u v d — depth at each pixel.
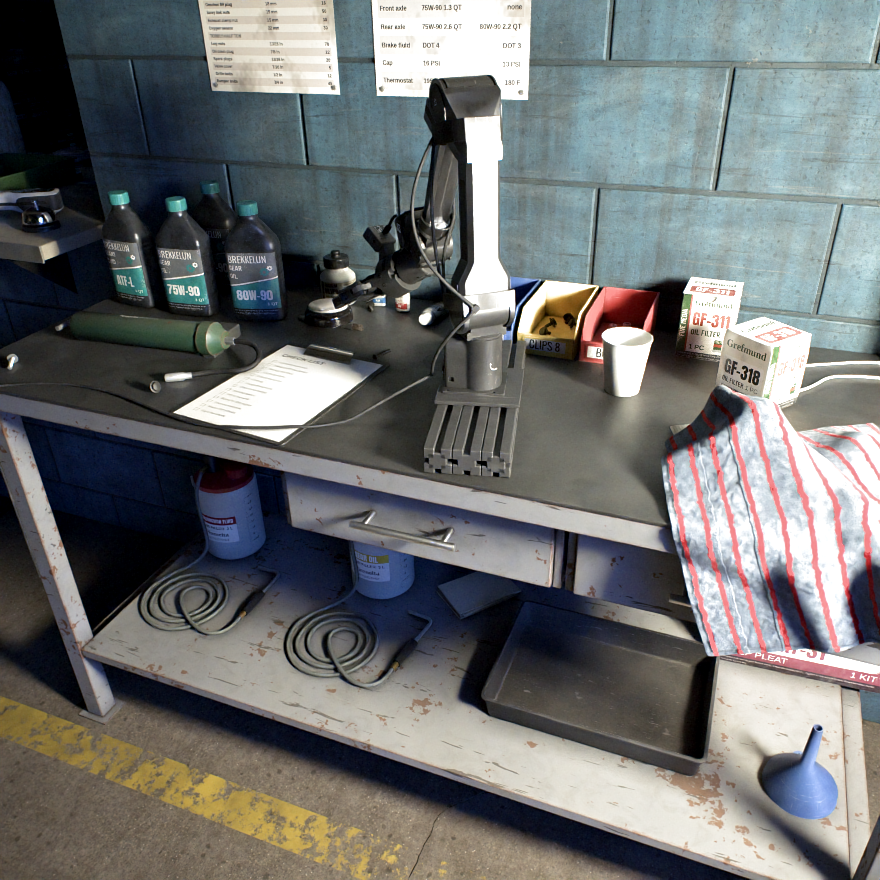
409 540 1.150
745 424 0.998
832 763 1.435
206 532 1.914
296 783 1.676
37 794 1.667
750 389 1.202
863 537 0.898
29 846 1.566
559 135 1.424
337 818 1.604
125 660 1.692
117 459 2.332
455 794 1.646
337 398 1.283
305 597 1.854
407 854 1.535
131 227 1.591
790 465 0.958
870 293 1.358
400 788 1.661
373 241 1.400
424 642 1.719
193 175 1.757
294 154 1.639
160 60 1.652
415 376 1.358
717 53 1.272
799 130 1.281
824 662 1.576
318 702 1.582
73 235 1.839
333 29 1.483
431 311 1.542
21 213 2.020
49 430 2.387
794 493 0.945
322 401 1.275
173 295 1.609
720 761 1.444
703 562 0.979
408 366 1.394
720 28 1.255
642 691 1.585
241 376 1.363
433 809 1.617
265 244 1.510
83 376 1.387
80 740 1.784
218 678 1.643
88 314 1.495
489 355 1.165
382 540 1.233
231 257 1.526
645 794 1.389
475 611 1.785
